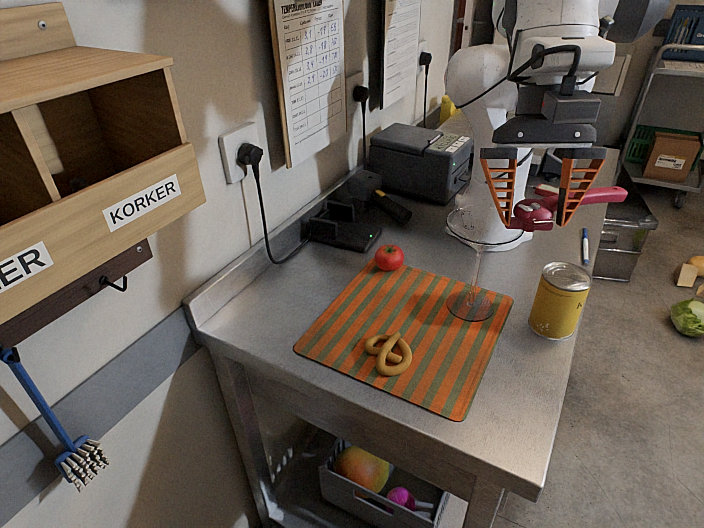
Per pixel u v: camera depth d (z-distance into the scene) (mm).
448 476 730
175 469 879
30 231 371
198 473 951
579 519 1372
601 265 2258
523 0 485
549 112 453
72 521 693
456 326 777
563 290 689
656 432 1601
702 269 2248
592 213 1078
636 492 1433
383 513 1080
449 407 645
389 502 1036
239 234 852
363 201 1081
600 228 1023
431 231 1031
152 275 697
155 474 832
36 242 377
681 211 2827
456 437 610
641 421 1638
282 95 793
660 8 512
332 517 1174
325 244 998
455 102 837
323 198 1049
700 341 1944
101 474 718
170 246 712
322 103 904
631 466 1503
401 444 749
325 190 1079
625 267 2234
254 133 793
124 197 438
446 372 696
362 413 665
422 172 1107
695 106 3066
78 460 599
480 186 910
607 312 2104
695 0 2792
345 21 963
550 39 453
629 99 3231
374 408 651
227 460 1037
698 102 3047
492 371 700
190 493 945
